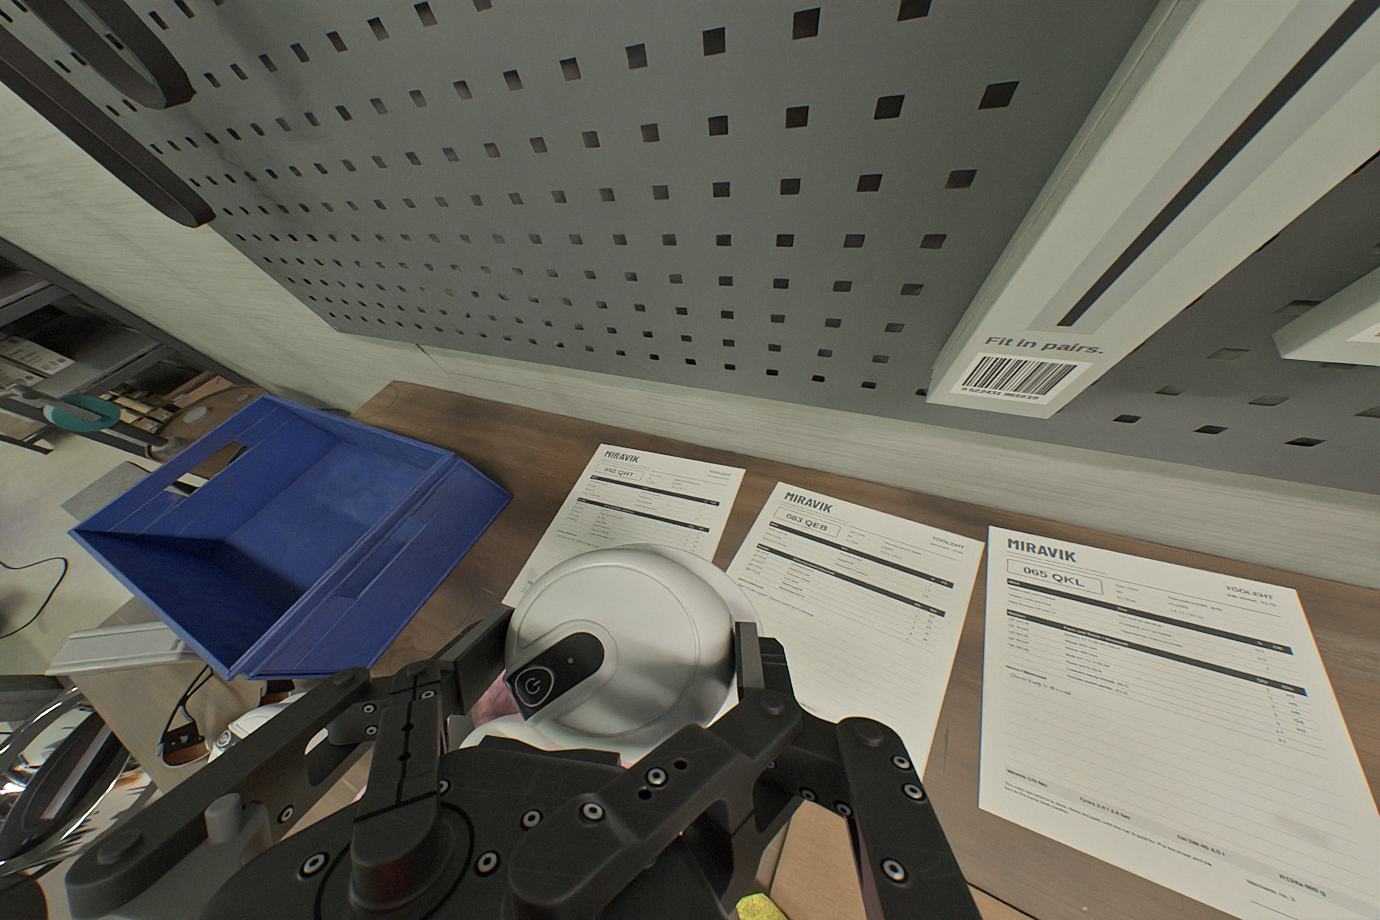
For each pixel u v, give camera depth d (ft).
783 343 1.146
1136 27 0.483
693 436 2.000
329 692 0.380
